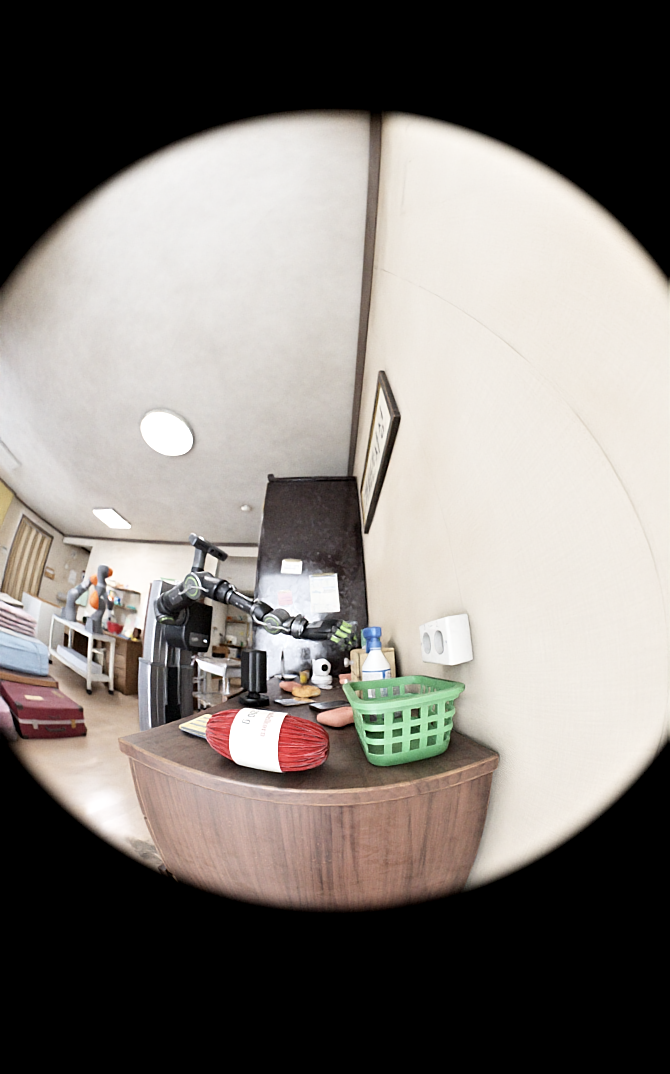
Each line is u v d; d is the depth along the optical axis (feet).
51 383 2.668
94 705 3.259
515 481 0.713
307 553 4.598
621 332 0.175
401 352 1.839
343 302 2.956
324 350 3.722
